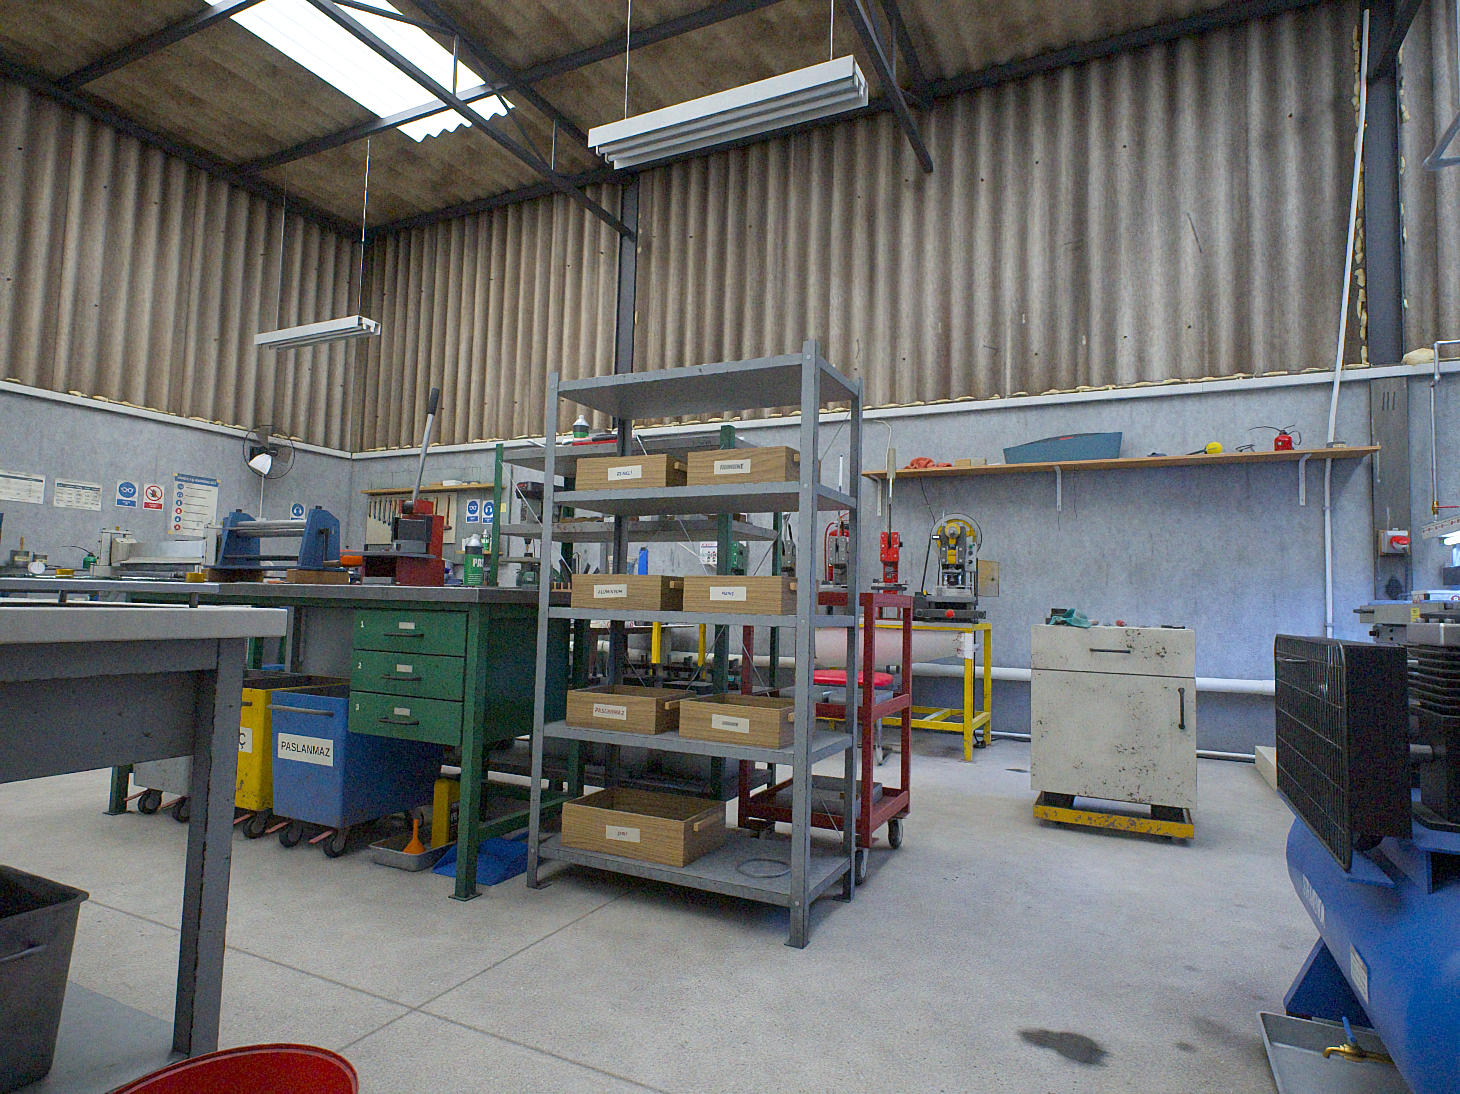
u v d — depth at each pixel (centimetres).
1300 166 480.7
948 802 348.0
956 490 549.0
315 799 254.9
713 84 580.1
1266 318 482.2
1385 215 458.3
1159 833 293.3
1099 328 520.9
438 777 285.1
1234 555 475.6
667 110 343.9
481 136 649.8
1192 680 291.3
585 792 348.3
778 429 610.5
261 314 739.0
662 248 676.7
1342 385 458.7
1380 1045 151.2
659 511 256.2
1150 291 510.1
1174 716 292.9
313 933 197.2
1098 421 513.1
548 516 238.7
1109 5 496.3
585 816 230.0
